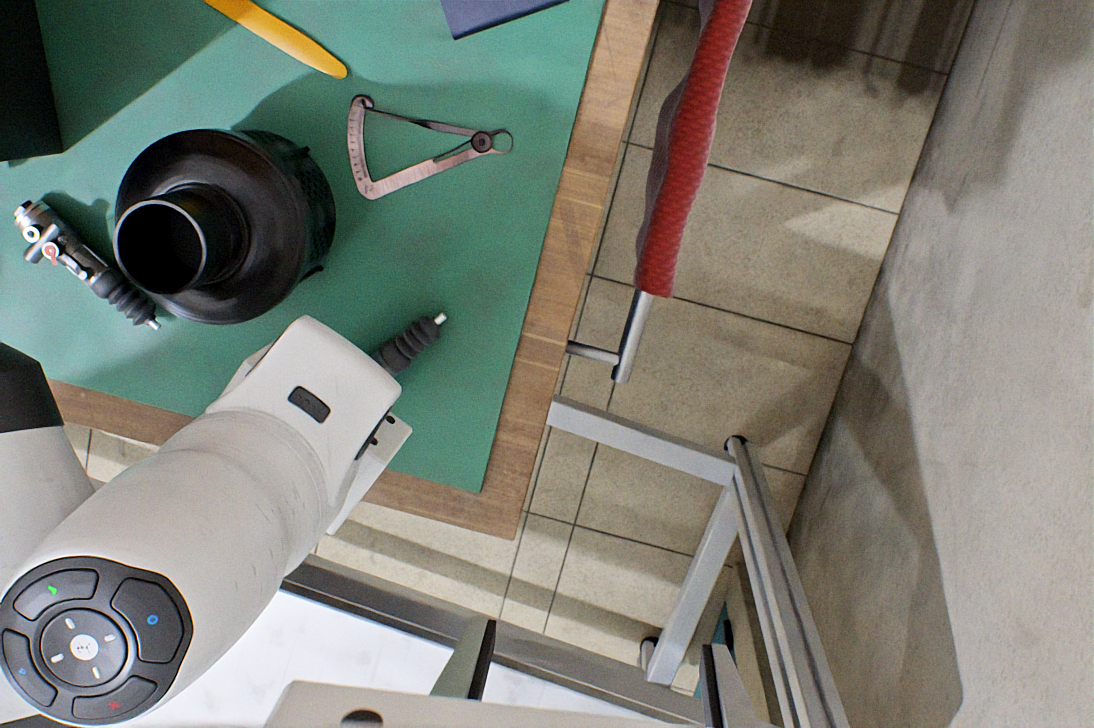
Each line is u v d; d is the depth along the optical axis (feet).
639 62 2.024
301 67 2.066
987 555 2.990
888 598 3.650
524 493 2.294
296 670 2.610
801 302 4.893
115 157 2.147
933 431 3.645
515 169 2.086
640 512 5.253
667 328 4.981
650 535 5.284
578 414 4.658
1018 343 3.156
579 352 2.535
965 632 3.000
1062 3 3.510
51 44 2.094
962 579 3.110
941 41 4.529
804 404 5.028
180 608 1.235
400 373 2.225
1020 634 2.690
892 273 4.607
